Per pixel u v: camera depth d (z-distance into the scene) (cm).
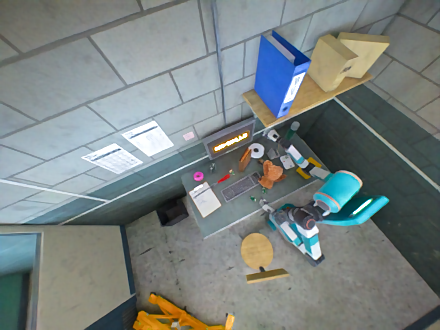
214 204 145.4
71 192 108.5
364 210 69.6
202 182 155.8
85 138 78.1
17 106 55.5
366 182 175.3
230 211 141.8
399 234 166.3
